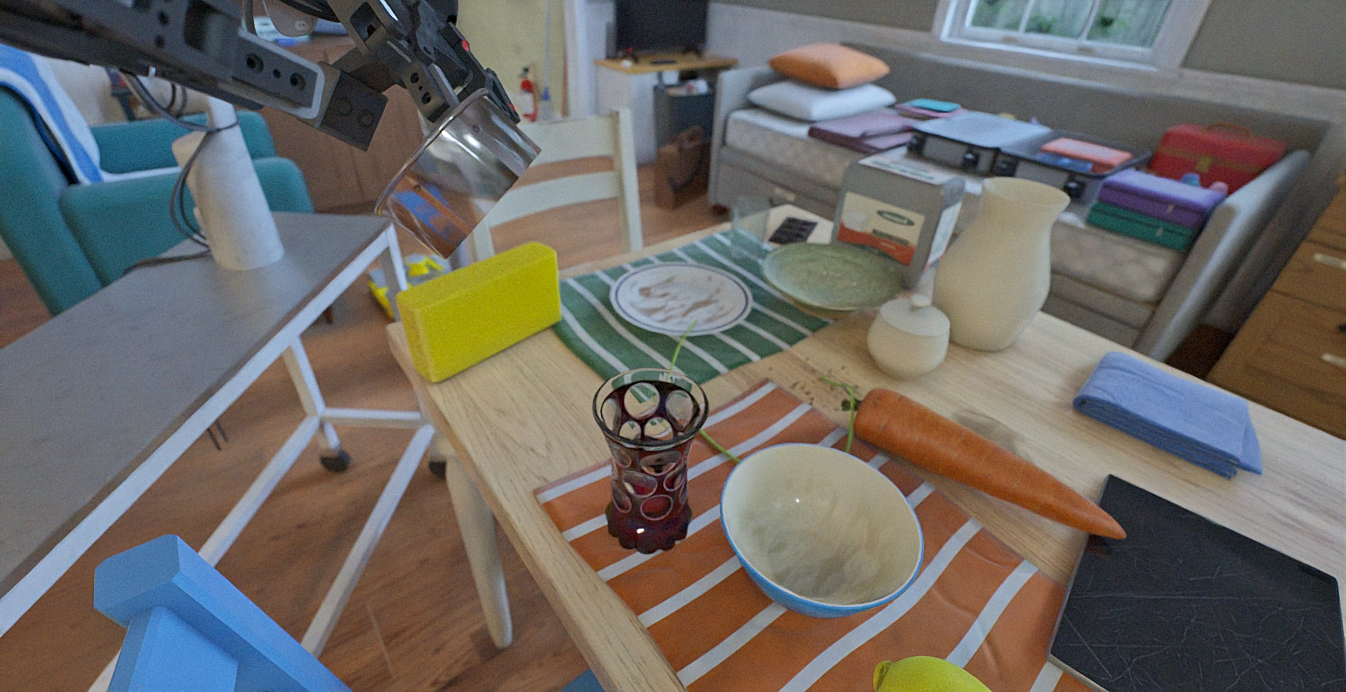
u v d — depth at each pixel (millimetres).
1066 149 2101
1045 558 507
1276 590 477
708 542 506
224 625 322
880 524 480
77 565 1292
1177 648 432
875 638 440
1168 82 2199
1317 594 476
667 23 3624
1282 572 492
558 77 4283
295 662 374
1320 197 1989
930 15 2815
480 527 952
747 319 811
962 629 449
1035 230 685
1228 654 430
